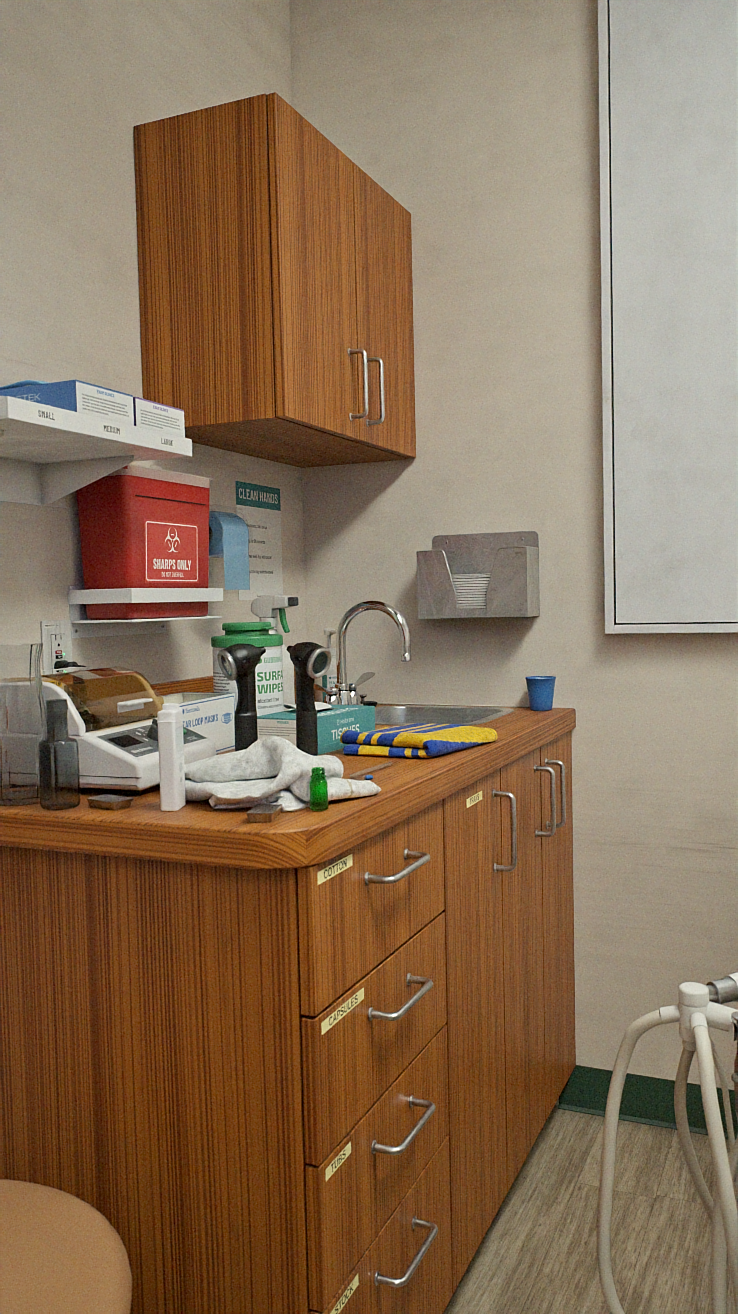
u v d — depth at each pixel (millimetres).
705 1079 1236
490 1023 1755
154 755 1383
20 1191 1131
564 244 2251
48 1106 1319
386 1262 1344
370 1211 1297
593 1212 1957
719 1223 1288
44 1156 1326
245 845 1137
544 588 2313
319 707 1800
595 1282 1757
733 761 2174
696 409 2114
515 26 2265
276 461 2406
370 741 1661
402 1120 1394
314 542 2536
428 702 2441
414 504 2425
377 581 2475
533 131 2263
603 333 2181
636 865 2268
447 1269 1558
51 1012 1307
